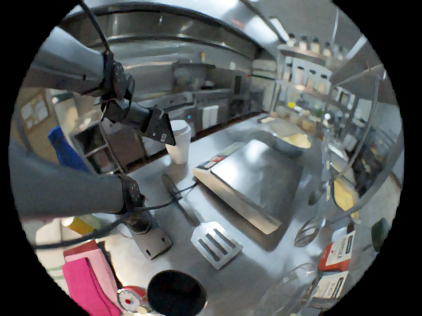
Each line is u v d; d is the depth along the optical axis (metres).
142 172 0.368
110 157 1.293
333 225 0.162
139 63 1.343
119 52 0.997
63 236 0.107
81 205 0.060
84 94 0.098
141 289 0.099
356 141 1.193
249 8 0.754
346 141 1.444
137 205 0.176
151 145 1.557
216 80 2.284
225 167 0.284
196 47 1.787
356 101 0.264
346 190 0.195
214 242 0.213
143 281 0.119
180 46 1.586
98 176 0.105
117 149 1.226
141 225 0.193
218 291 0.120
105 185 0.110
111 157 1.316
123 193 0.147
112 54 0.096
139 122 0.235
